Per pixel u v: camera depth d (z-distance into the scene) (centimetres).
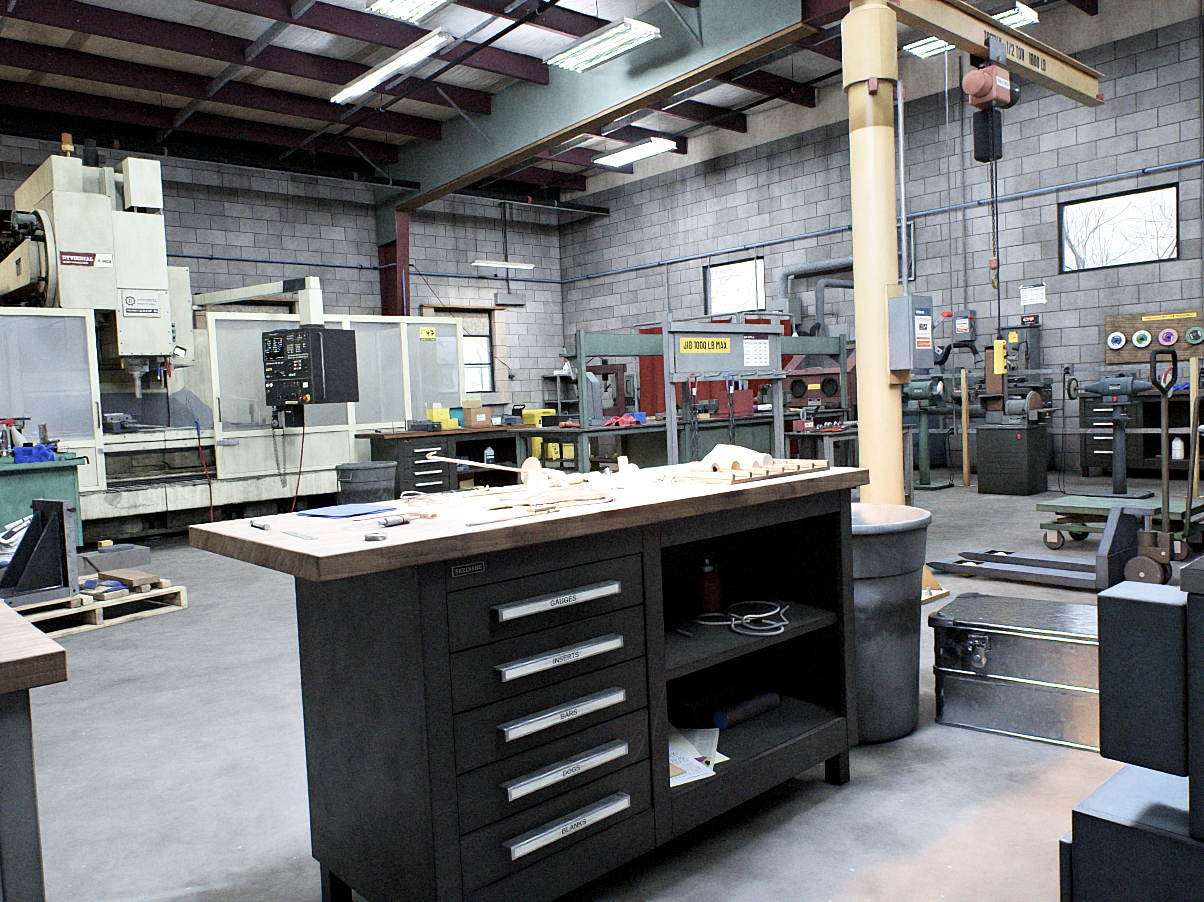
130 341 838.2
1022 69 582.2
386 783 176.5
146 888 216.5
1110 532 461.9
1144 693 79.3
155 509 796.6
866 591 277.4
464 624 169.0
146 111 1153.0
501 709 174.8
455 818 167.7
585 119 1074.0
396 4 804.1
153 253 851.0
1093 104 665.4
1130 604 79.6
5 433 659.4
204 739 313.1
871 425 469.9
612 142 1440.3
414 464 898.9
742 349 643.8
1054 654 274.7
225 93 1098.0
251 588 573.4
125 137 1205.1
